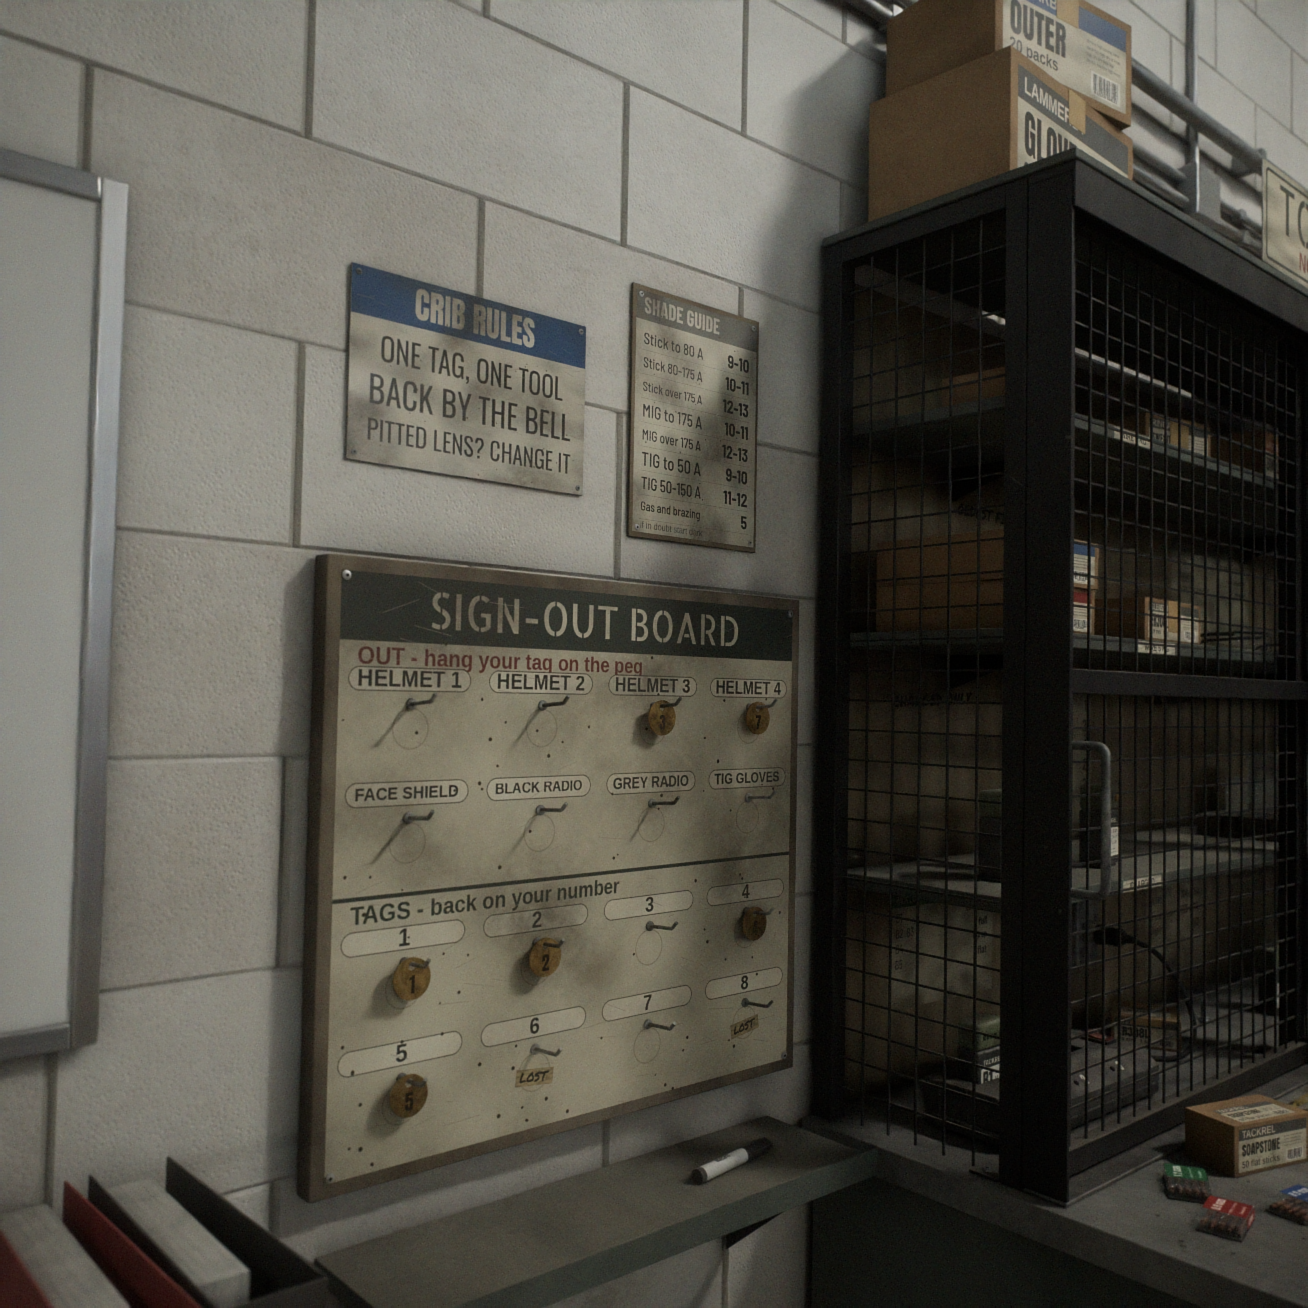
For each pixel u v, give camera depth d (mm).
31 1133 993
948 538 1498
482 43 1306
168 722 1072
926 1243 1469
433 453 1252
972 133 1555
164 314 1075
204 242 1101
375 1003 1168
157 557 1068
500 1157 1299
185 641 1083
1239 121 2602
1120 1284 1280
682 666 1445
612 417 1419
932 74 1655
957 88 1574
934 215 1519
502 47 1323
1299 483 1948
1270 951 2183
